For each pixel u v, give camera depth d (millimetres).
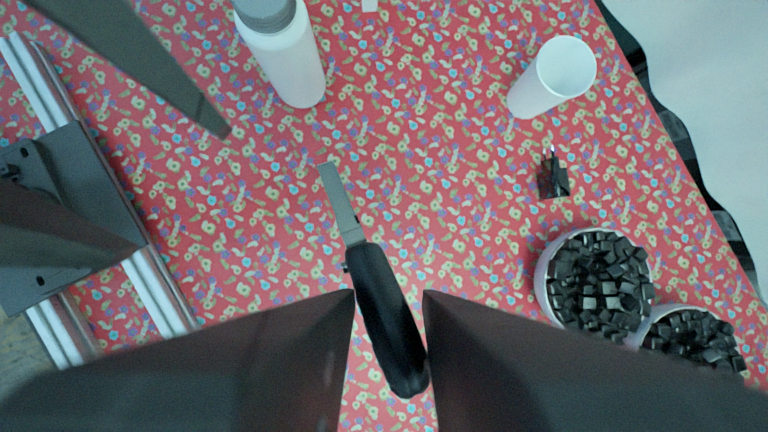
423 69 420
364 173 409
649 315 363
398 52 418
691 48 385
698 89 397
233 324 52
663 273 435
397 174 413
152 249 377
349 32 414
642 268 365
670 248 437
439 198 416
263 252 396
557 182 384
